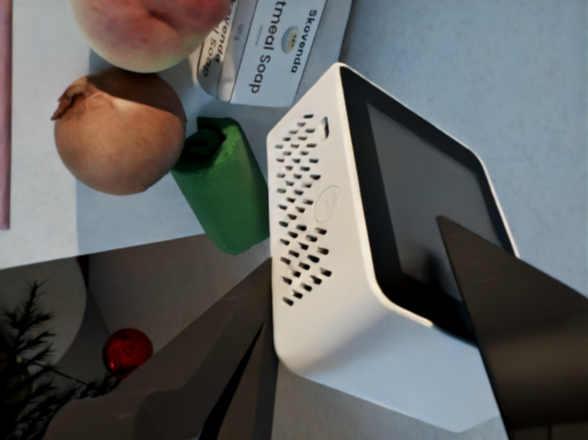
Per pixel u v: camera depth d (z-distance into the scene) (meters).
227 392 0.154
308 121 0.188
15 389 0.644
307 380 0.623
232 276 0.738
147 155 0.345
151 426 0.113
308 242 0.161
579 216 0.345
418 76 0.432
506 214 0.386
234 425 0.148
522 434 0.089
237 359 0.145
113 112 0.336
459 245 0.140
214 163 0.401
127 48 0.315
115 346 0.613
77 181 0.420
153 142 0.344
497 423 0.418
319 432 0.618
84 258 1.336
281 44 0.397
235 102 0.405
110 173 0.345
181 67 0.410
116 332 0.627
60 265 0.855
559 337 0.089
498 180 0.387
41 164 0.401
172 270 0.911
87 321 1.300
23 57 0.359
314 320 0.146
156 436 0.114
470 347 0.148
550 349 0.089
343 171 0.161
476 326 0.109
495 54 0.376
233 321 0.147
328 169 0.167
